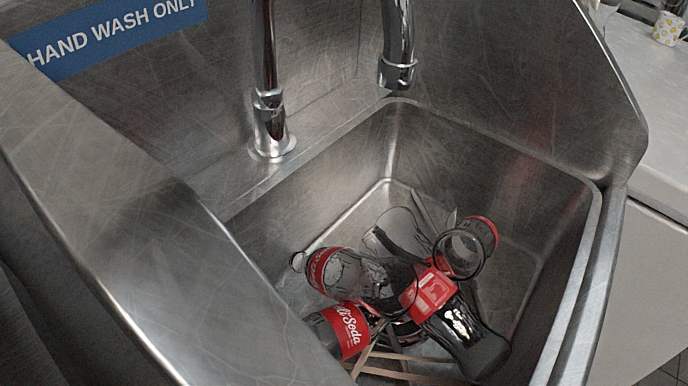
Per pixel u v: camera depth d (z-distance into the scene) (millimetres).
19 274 260
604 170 372
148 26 251
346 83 507
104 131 89
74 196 72
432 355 375
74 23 206
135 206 71
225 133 372
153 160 82
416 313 334
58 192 73
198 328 67
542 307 329
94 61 231
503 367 337
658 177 423
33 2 179
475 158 460
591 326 254
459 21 387
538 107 386
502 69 388
